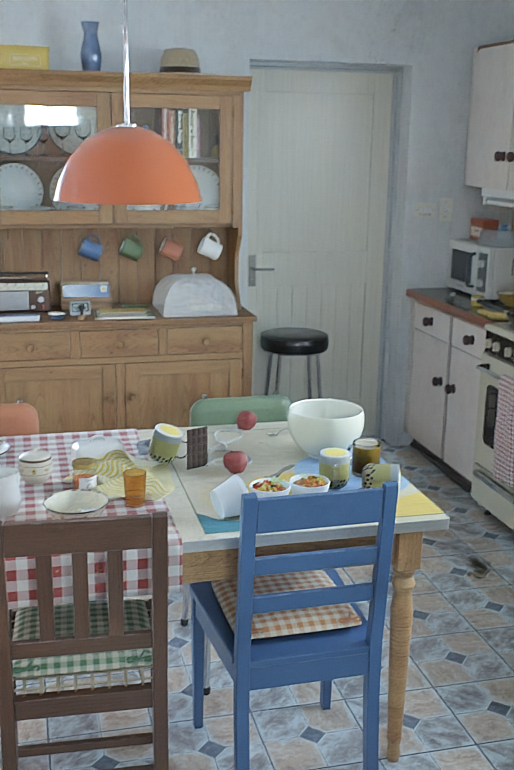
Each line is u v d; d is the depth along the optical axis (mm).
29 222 4272
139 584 2229
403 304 5140
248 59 4610
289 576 2645
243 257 4854
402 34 4764
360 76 4957
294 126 4948
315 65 4826
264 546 2364
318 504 2181
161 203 2287
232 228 4641
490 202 4834
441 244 5105
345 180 5090
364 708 2423
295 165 5002
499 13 4861
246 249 4847
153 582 2062
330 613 2447
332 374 5363
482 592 3628
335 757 2646
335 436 2733
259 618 2416
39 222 4282
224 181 4441
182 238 4721
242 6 4540
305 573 2669
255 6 4555
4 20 4300
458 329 4595
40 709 2124
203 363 4475
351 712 2854
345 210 5133
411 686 2996
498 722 2817
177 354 4439
